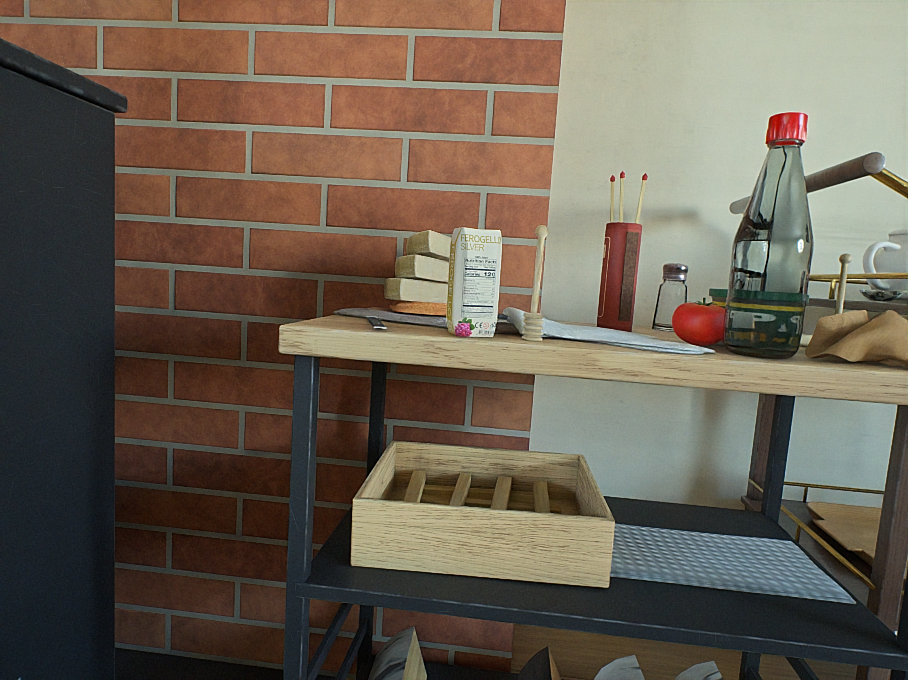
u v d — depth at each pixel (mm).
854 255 1169
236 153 917
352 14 877
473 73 869
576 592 610
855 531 1031
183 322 955
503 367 532
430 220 898
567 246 1223
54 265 645
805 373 507
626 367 521
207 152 921
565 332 591
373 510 624
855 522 1073
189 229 937
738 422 1226
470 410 925
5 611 616
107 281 730
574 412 1258
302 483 582
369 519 625
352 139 897
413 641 887
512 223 886
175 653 1023
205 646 1014
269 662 1006
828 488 1161
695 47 1158
